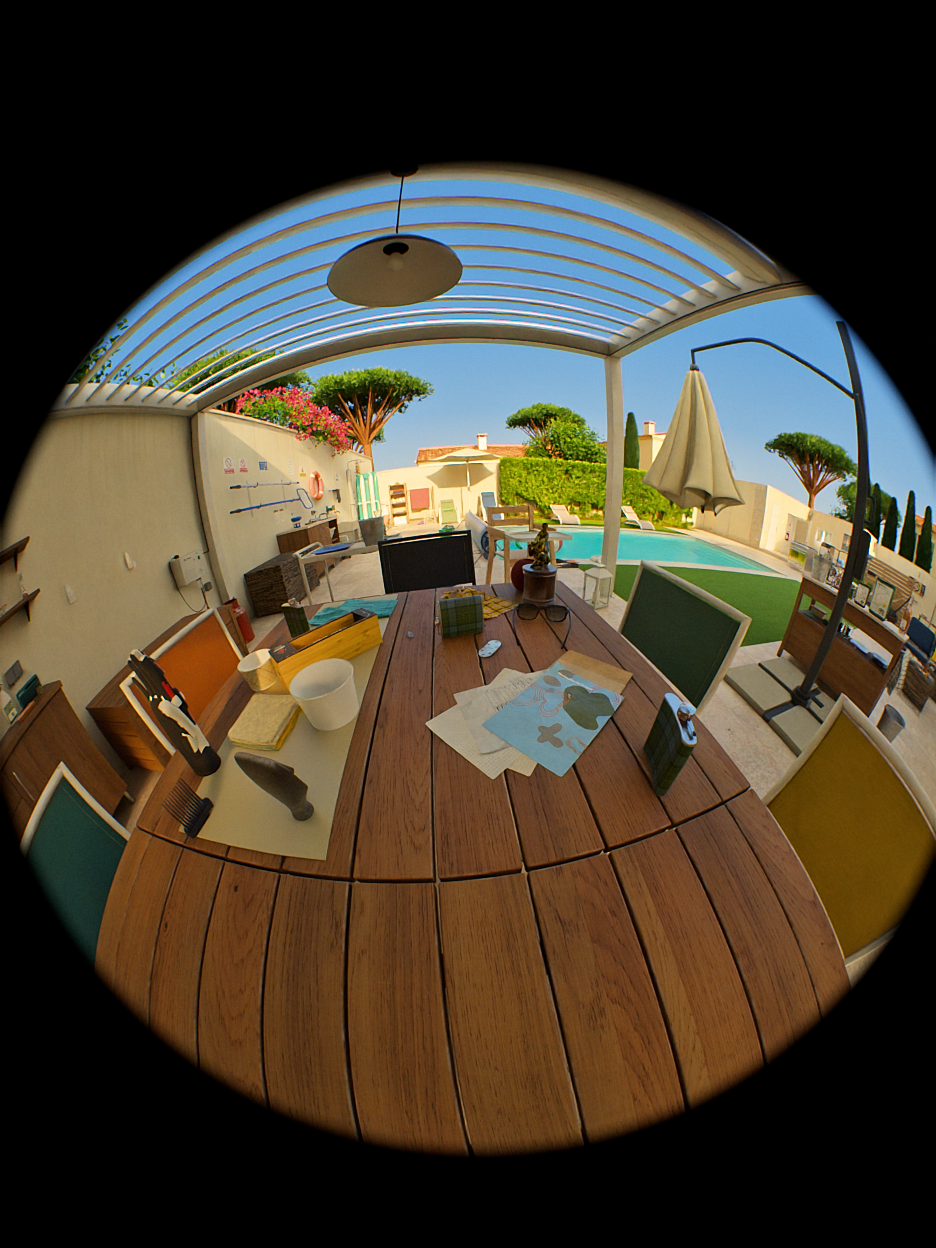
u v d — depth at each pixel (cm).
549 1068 7.6
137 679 24.5
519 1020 12.6
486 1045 10.4
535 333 150.1
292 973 14.2
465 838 30.0
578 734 42.2
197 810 26.4
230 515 240.7
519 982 16.0
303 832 29.0
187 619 166.4
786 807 34.0
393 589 147.9
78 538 56.1
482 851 28.5
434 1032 11.5
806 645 151.5
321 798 33.6
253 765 23.6
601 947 17.9
